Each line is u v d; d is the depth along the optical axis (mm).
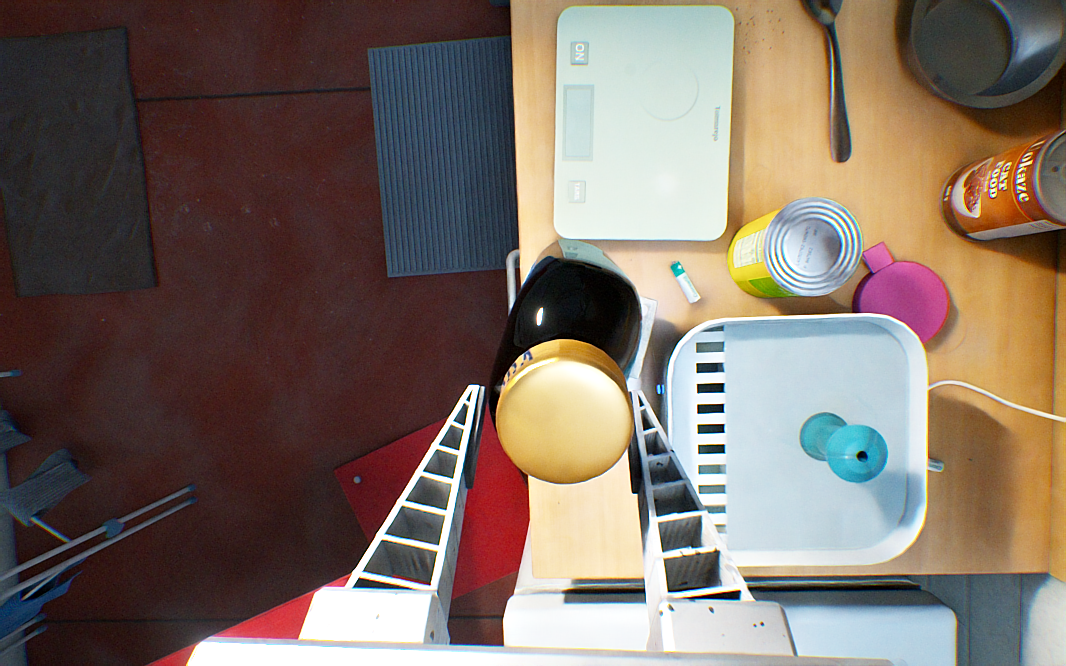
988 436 527
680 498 142
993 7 498
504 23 1373
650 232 507
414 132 1393
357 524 1476
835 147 511
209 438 1477
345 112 1404
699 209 503
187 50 1410
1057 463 517
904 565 538
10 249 1455
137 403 1479
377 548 122
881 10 505
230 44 1405
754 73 513
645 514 135
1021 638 587
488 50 1375
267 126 1415
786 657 87
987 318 519
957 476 530
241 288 1446
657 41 495
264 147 1419
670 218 505
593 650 87
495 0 1338
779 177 519
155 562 1508
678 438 440
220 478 1484
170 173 1434
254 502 1484
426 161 1400
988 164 464
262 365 1458
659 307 532
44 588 1272
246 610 1506
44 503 1156
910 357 423
